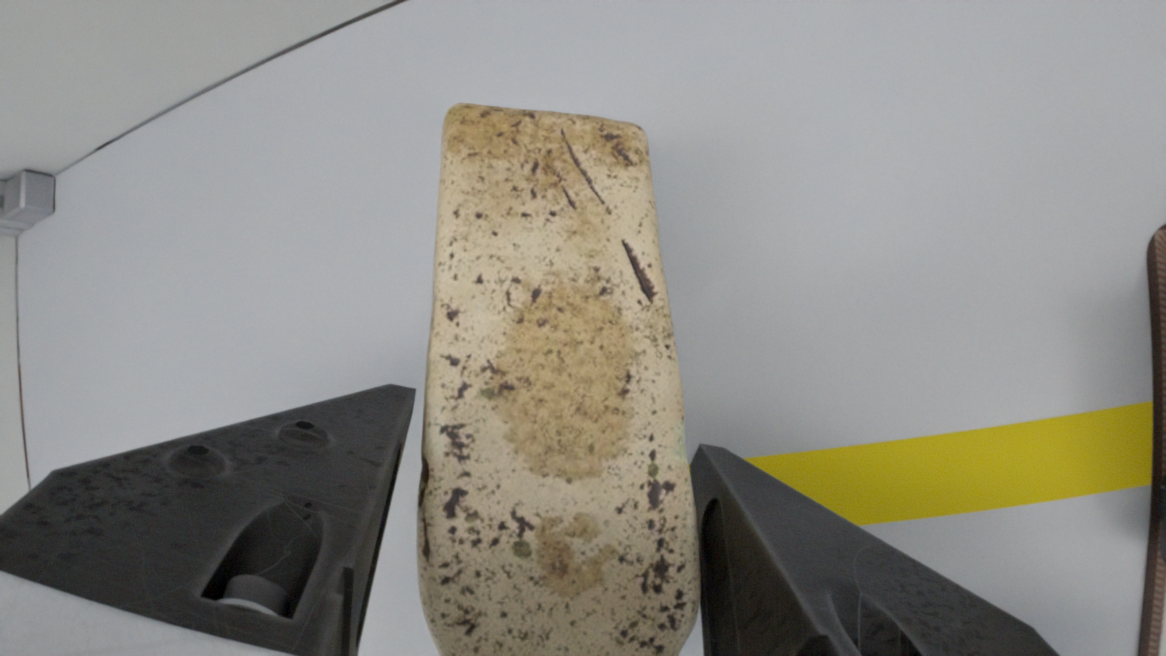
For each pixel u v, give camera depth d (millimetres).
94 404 268
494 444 99
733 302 174
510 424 100
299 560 66
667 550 102
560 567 98
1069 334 145
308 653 50
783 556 85
